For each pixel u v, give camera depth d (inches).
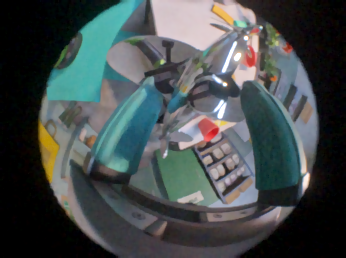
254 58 5.65
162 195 61.22
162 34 4.58
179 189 51.18
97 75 6.14
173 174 59.78
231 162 59.13
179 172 60.43
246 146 81.06
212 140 76.80
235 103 2.51
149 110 2.24
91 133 33.05
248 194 44.23
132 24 8.66
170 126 2.99
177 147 36.49
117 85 28.09
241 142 86.30
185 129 17.96
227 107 2.67
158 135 4.14
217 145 69.71
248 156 72.14
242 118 3.14
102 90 25.27
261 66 7.04
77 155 20.36
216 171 56.48
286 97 22.73
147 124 2.20
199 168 60.51
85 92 6.36
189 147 38.41
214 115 2.99
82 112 24.08
